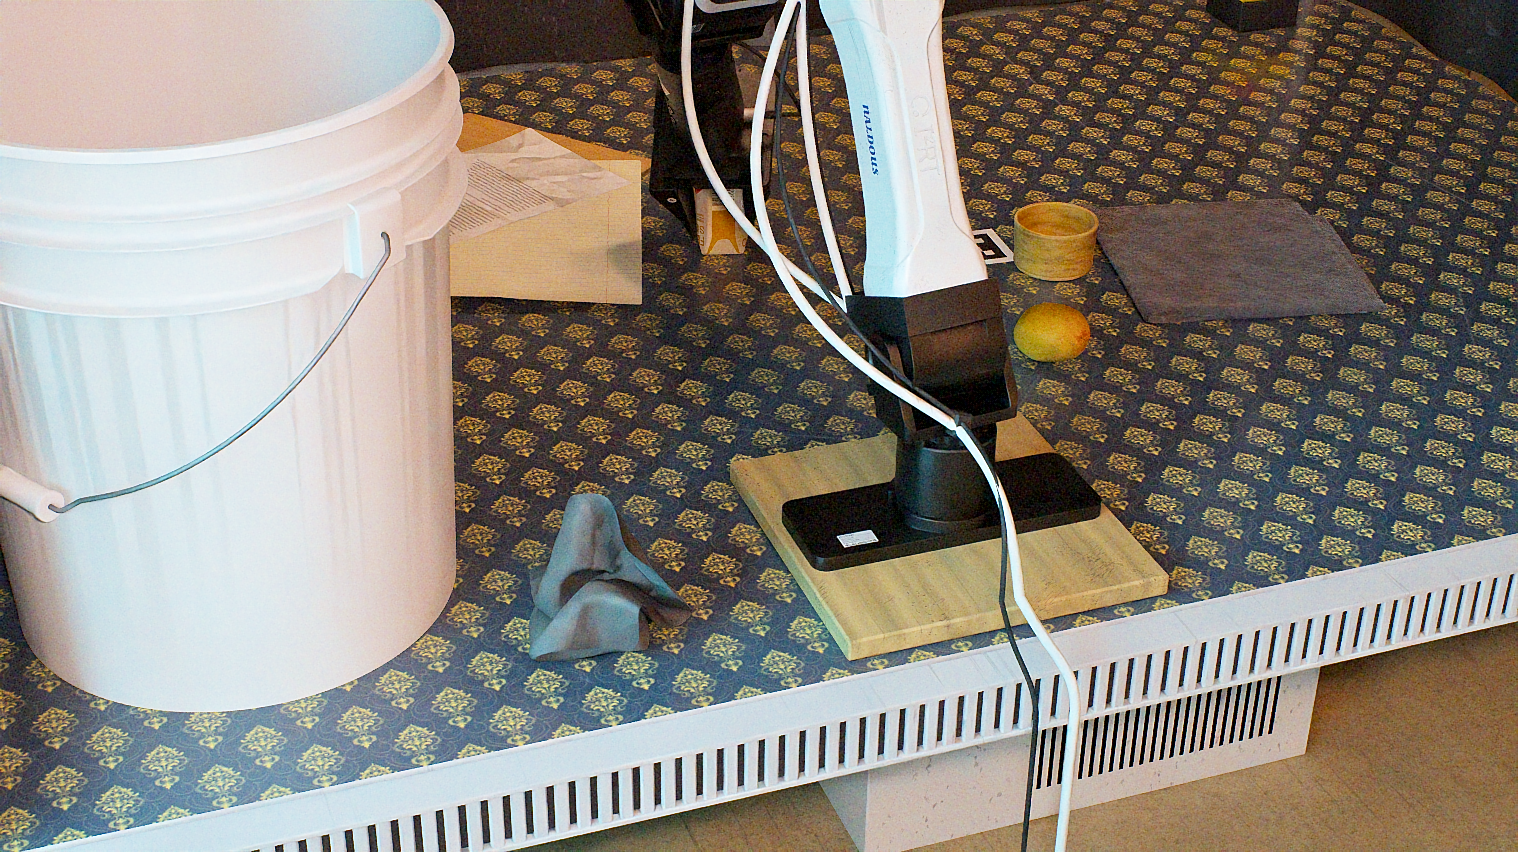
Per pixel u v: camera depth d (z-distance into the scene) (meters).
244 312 1.122
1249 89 2.087
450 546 1.340
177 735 1.234
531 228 1.796
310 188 1.105
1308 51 2.176
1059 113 2.030
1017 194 1.875
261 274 1.116
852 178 1.899
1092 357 1.627
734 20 1.543
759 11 1.546
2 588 1.356
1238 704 1.925
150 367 1.127
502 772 1.215
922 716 1.287
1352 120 2.024
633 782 1.235
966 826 1.883
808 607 1.348
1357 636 1.383
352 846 1.189
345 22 1.312
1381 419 1.553
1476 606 1.407
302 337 1.146
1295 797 1.939
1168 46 2.183
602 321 1.668
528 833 1.229
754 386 1.584
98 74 1.323
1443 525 1.435
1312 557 1.401
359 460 1.210
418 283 1.204
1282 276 1.728
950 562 1.365
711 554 1.397
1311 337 1.657
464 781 1.208
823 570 1.355
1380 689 2.075
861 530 1.377
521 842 1.224
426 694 1.269
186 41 1.335
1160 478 1.481
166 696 1.247
